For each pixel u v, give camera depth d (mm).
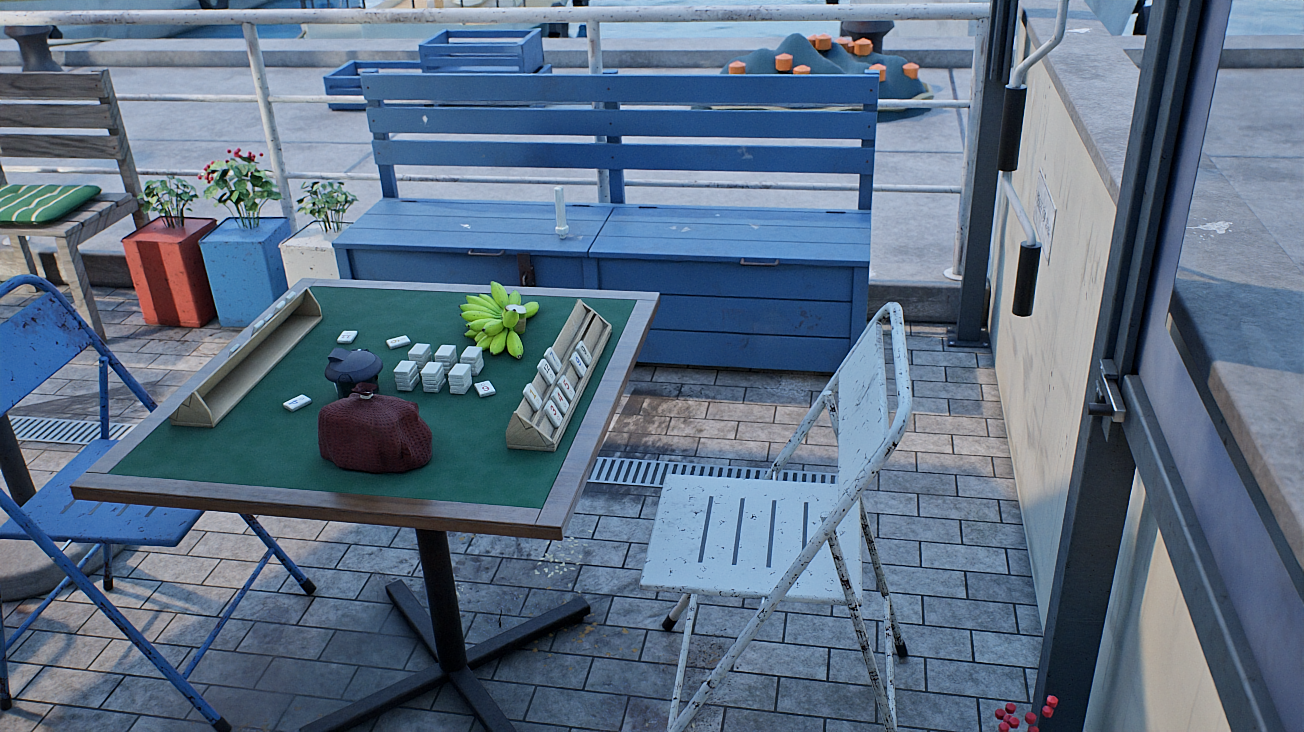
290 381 1991
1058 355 2355
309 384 1978
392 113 3591
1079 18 2946
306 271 3714
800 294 3217
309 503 1649
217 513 2904
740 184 3666
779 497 2091
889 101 3445
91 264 4238
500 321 2049
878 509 2789
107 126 3819
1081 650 1701
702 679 2298
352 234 3466
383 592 2591
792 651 2358
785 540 1976
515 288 2304
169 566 2715
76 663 2427
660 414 3246
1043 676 1766
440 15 3573
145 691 2342
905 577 2554
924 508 2784
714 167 3468
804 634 2402
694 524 2027
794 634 2404
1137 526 1648
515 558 2680
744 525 2019
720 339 3339
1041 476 2484
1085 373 2073
